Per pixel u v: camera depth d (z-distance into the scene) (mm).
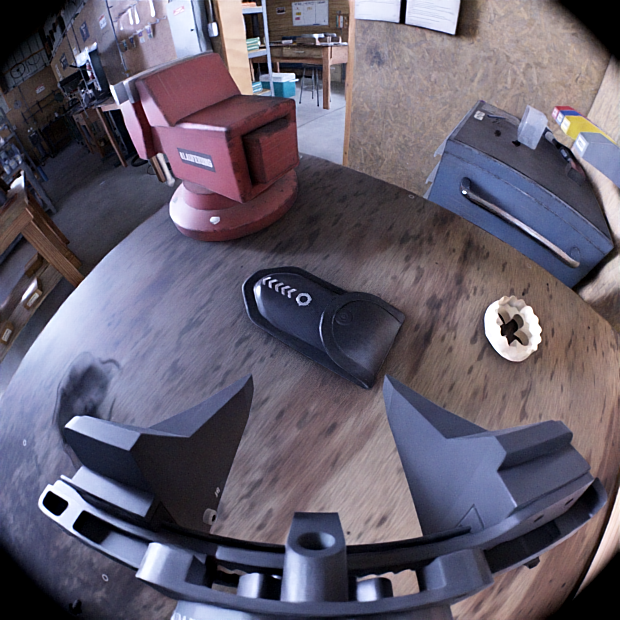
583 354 206
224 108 214
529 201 380
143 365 223
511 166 366
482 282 262
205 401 89
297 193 342
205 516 66
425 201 333
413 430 84
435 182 506
